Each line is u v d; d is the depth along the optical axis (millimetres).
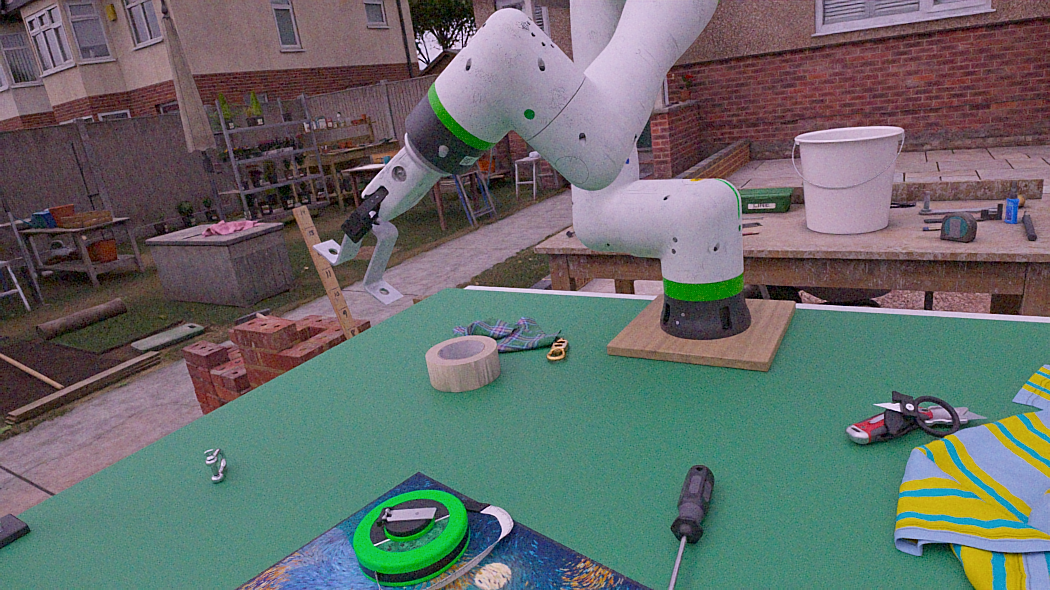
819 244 1635
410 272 5127
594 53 1038
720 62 7912
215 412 1041
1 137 7890
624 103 724
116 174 9137
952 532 547
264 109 11249
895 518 596
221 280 4766
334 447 877
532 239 5676
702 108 8216
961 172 5742
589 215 1089
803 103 7586
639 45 774
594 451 781
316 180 12332
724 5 7645
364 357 1190
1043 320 956
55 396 3348
